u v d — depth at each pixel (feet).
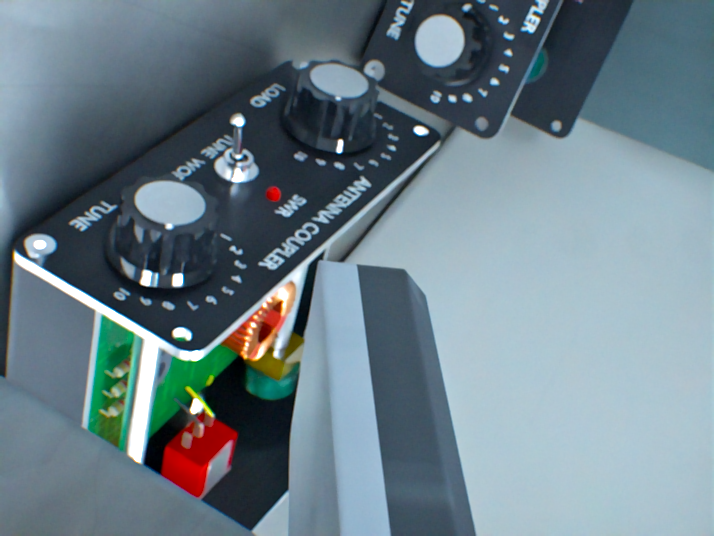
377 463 0.280
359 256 1.433
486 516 1.241
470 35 1.117
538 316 1.392
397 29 1.179
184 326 0.795
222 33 0.944
